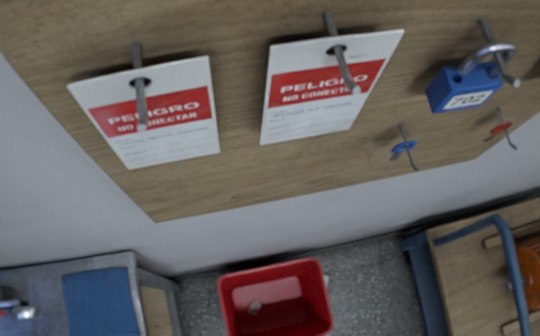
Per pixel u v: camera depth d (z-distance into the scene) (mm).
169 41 229
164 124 274
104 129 261
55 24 190
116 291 853
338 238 1525
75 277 860
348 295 1768
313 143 440
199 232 872
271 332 1646
